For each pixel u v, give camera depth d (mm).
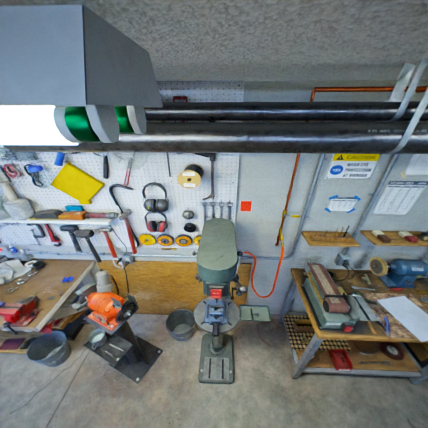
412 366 1609
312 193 1255
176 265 1721
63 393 1596
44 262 1704
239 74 772
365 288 1496
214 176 1225
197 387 1628
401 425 1431
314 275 1382
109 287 1307
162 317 2174
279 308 2056
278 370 1733
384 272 1392
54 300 1366
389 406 1522
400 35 363
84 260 1726
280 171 1215
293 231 1475
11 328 1179
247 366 1760
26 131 165
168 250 1638
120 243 1581
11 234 1576
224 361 1754
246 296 1938
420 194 1265
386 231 1427
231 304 1282
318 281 1334
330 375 1699
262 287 1868
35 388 1625
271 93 987
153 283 1878
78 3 247
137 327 2075
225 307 1250
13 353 1857
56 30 121
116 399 1562
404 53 489
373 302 1387
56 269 1630
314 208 1355
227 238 1089
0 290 1442
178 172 1219
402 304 1380
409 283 1473
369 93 971
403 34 361
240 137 650
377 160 1153
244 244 1568
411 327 1235
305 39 380
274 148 673
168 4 251
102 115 164
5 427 1426
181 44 411
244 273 1746
